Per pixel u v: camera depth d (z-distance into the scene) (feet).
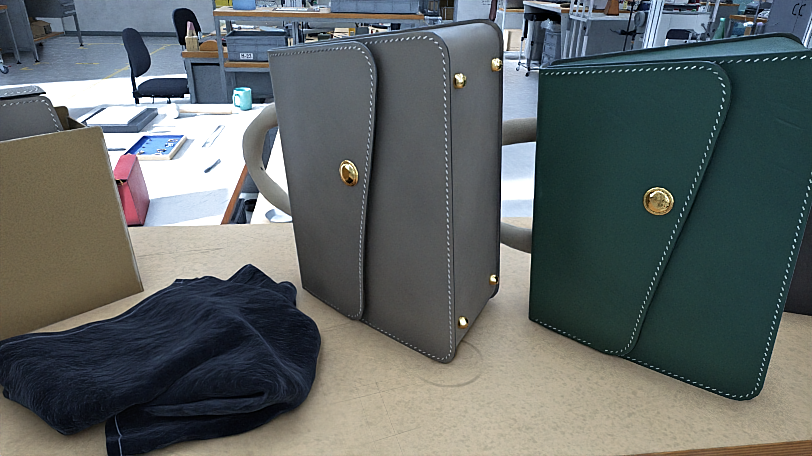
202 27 33.693
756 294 1.447
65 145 1.733
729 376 1.572
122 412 1.423
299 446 1.400
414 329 1.713
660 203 1.461
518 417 1.510
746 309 1.474
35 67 23.911
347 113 1.529
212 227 2.502
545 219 1.729
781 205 1.339
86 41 31.027
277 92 1.752
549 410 1.537
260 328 1.653
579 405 1.558
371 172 1.573
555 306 1.816
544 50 23.562
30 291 1.756
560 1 23.875
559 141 1.602
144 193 5.122
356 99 1.490
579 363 1.722
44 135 1.686
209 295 1.818
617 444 1.435
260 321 1.673
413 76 1.382
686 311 1.562
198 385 1.411
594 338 1.763
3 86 20.503
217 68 14.007
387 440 1.425
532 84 23.657
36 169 1.691
